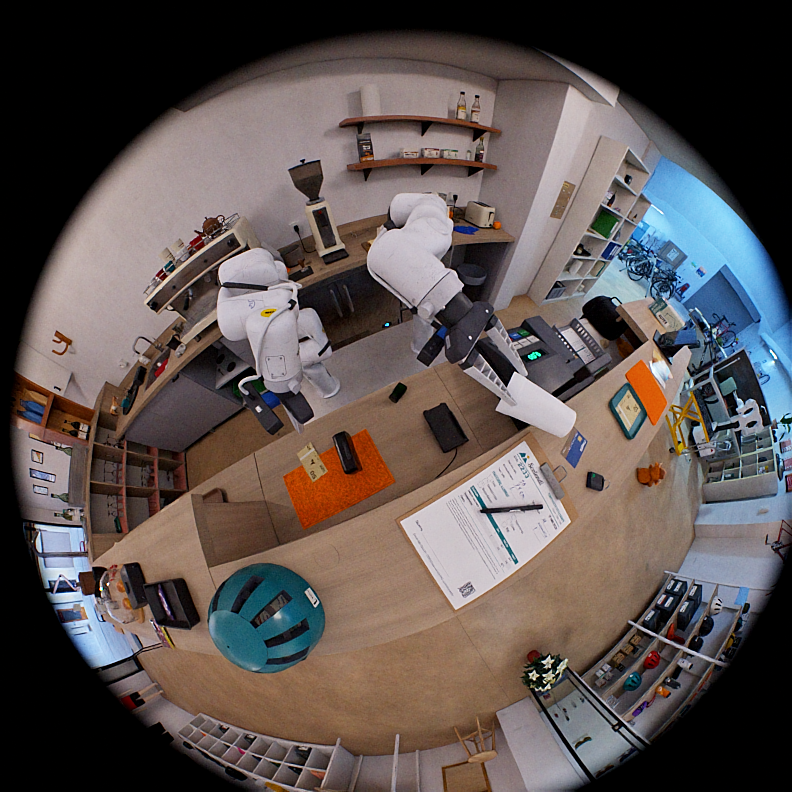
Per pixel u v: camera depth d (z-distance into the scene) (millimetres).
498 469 338
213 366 1258
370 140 462
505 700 732
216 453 1548
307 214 711
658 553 1035
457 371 767
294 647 172
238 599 183
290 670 883
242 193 487
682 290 2647
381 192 894
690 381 1530
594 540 1220
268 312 200
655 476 1119
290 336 226
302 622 218
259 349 203
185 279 506
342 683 876
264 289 235
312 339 560
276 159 402
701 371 1387
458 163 670
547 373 548
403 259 193
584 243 1352
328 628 253
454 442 666
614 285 2476
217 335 855
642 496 1282
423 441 686
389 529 315
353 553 303
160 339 857
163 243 387
